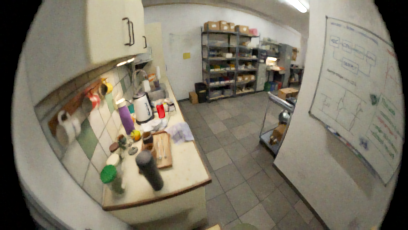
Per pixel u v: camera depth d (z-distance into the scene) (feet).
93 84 1.534
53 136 0.491
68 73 0.413
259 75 11.672
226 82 10.568
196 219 2.638
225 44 8.815
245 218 3.350
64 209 0.356
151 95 5.038
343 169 1.748
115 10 0.794
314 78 2.511
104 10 0.543
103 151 1.697
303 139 3.313
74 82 0.975
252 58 10.375
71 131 0.703
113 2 0.683
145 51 3.894
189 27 8.201
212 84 10.053
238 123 8.076
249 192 4.178
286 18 9.085
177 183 1.663
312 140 2.948
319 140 2.677
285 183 4.212
